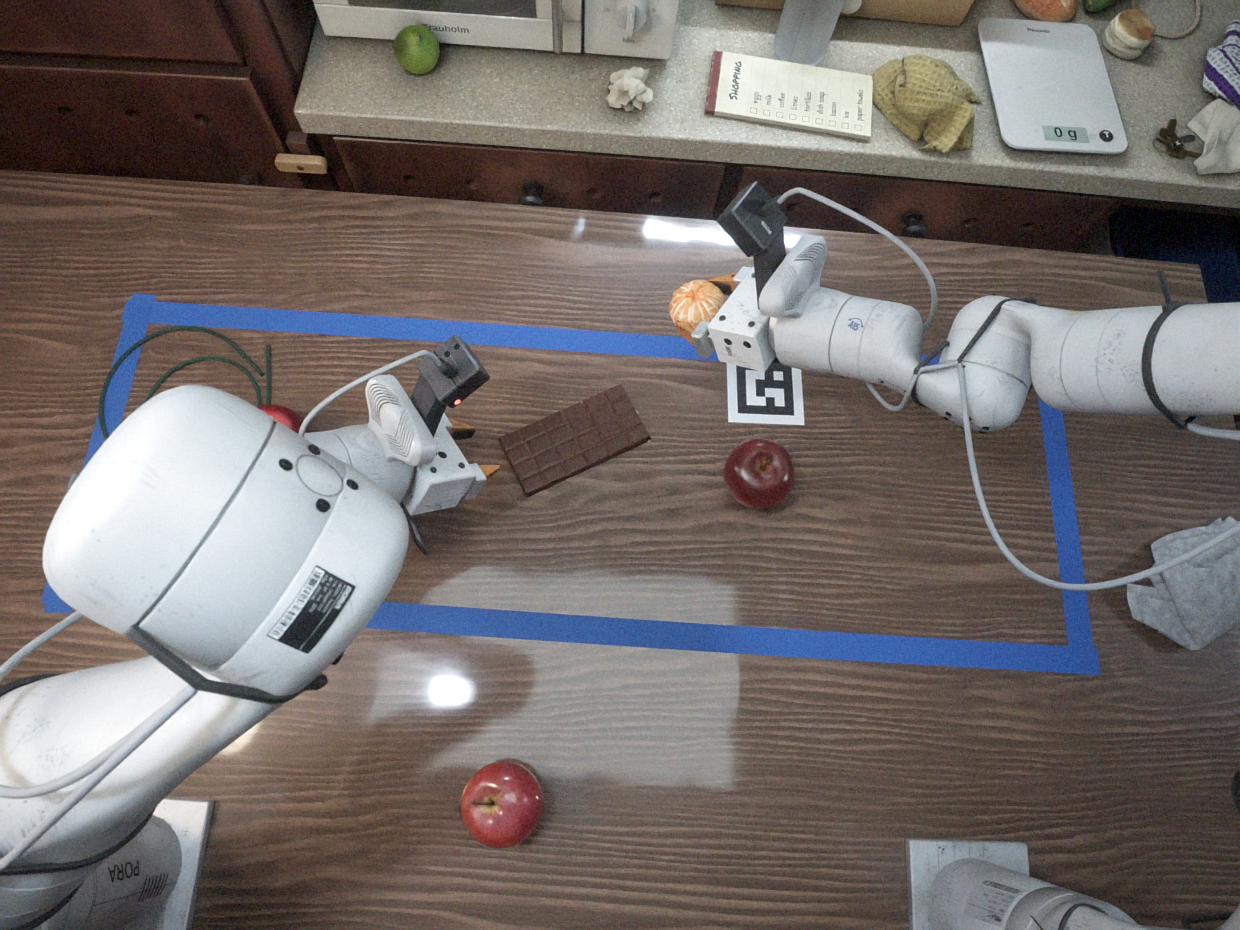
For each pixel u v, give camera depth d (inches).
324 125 37.81
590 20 36.43
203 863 28.33
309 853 28.66
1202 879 30.03
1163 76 41.03
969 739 31.35
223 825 28.79
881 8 40.21
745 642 32.14
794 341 26.36
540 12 36.12
